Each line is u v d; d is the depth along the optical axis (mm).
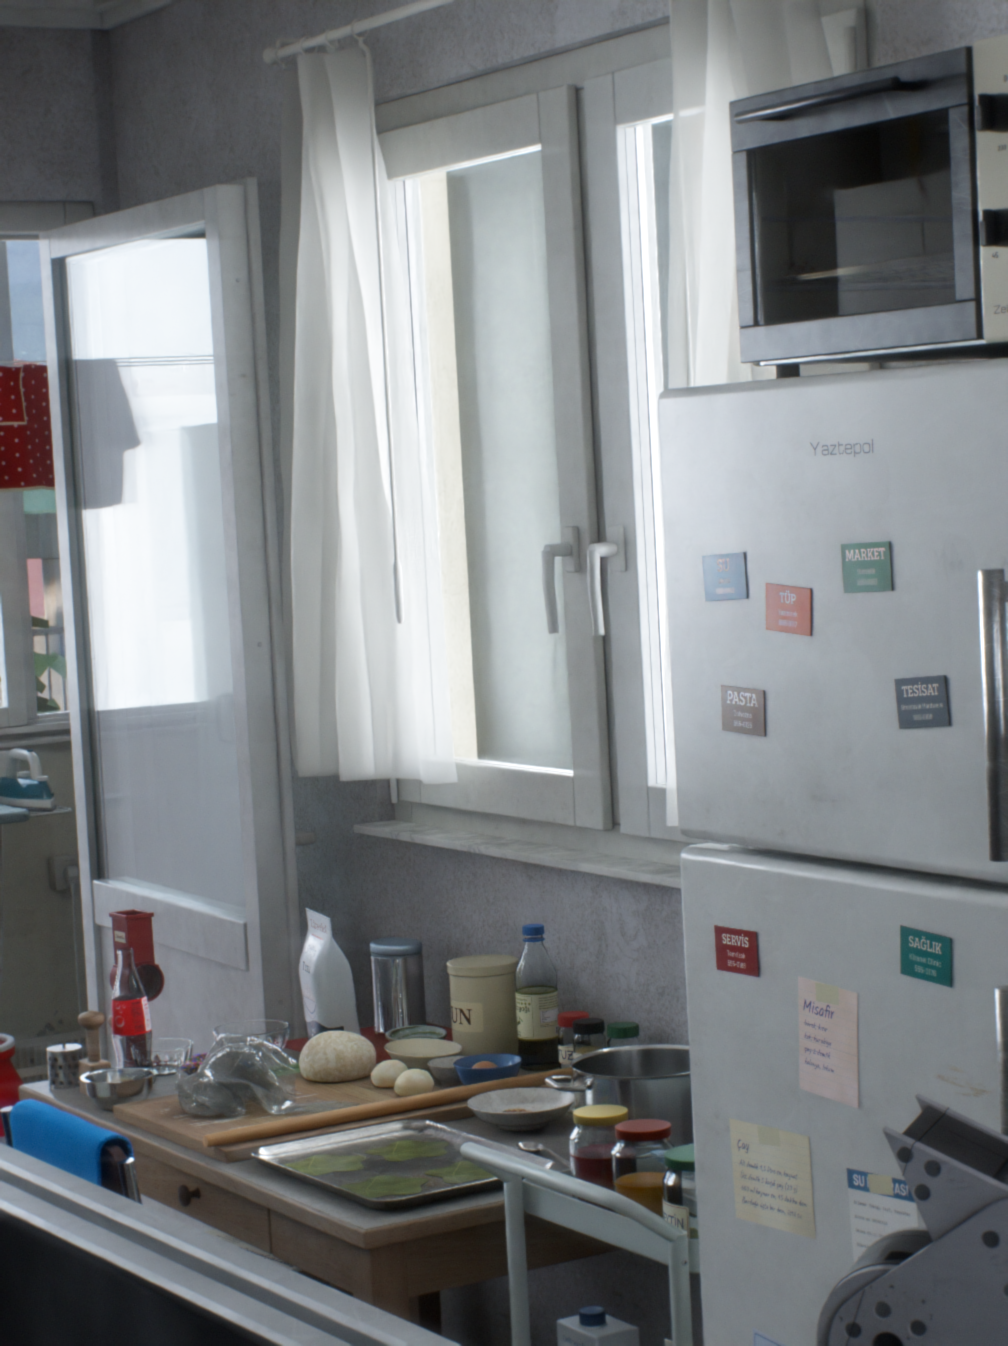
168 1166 3956
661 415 2837
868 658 2588
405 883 4720
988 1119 2499
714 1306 2889
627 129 4038
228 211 4665
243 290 4684
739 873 2788
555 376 4214
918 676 2530
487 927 4502
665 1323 4158
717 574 2775
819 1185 2719
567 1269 4381
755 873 2765
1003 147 2507
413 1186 3564
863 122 2665
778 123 2776
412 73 4479
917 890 2558
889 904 2592
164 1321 687
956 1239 1027
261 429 4700
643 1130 3188
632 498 4068
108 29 5432
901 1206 2614
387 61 4543
